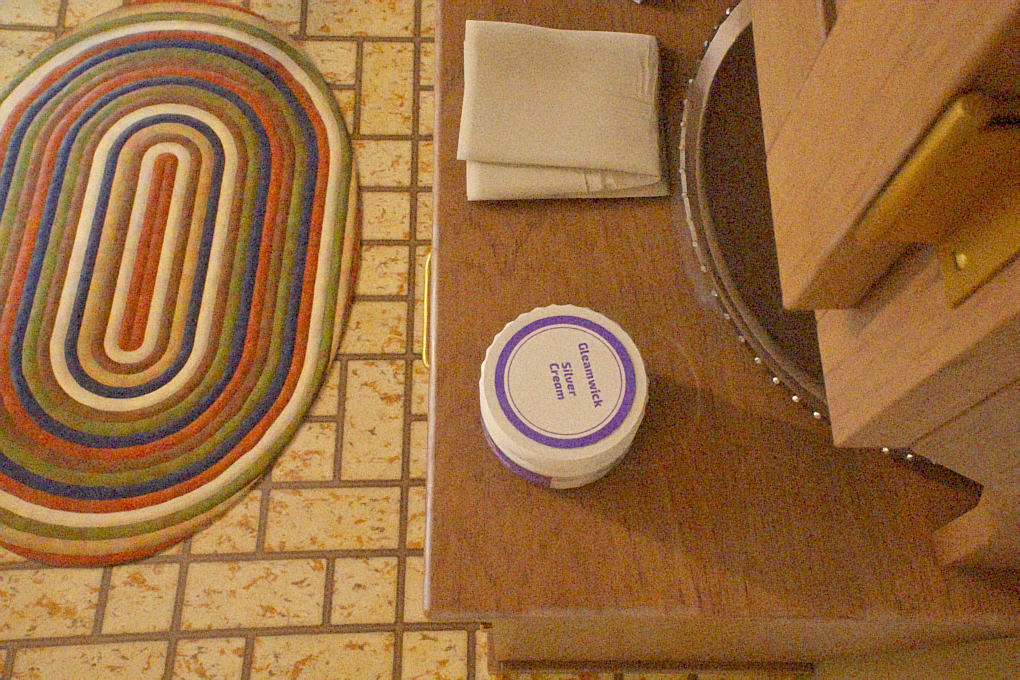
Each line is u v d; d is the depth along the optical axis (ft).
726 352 1.764
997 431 0.844
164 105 5.261
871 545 1.638
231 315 4.809
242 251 4.943
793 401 1.731
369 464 4.556
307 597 4.327
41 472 4.505
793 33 0.831
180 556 4.391
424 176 5.156
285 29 5.494
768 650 3.233
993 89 0.552
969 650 2.701
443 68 1.993
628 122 1.906
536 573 1.610
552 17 2.044
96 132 5.188
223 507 4.449
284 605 4.314
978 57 0.527
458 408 1.716
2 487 4.478
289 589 4.340
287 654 4.239
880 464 1.690
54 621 4.288
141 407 4.624
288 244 4.963
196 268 4.903
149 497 4.464
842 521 1.652
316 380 4.686
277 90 5.313
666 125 1.948
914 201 0.620
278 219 5.016
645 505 1.655
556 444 1.491
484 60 1.917
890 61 0.629
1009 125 0.566
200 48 5.403
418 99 5.339
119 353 4.725
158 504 4.453
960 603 1.607
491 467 1.676
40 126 5.193
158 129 5.204
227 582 4.349
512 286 1.809
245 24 5.470
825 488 1.672
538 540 1.630
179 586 4.342
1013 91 0.555
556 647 3.126
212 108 5.261
